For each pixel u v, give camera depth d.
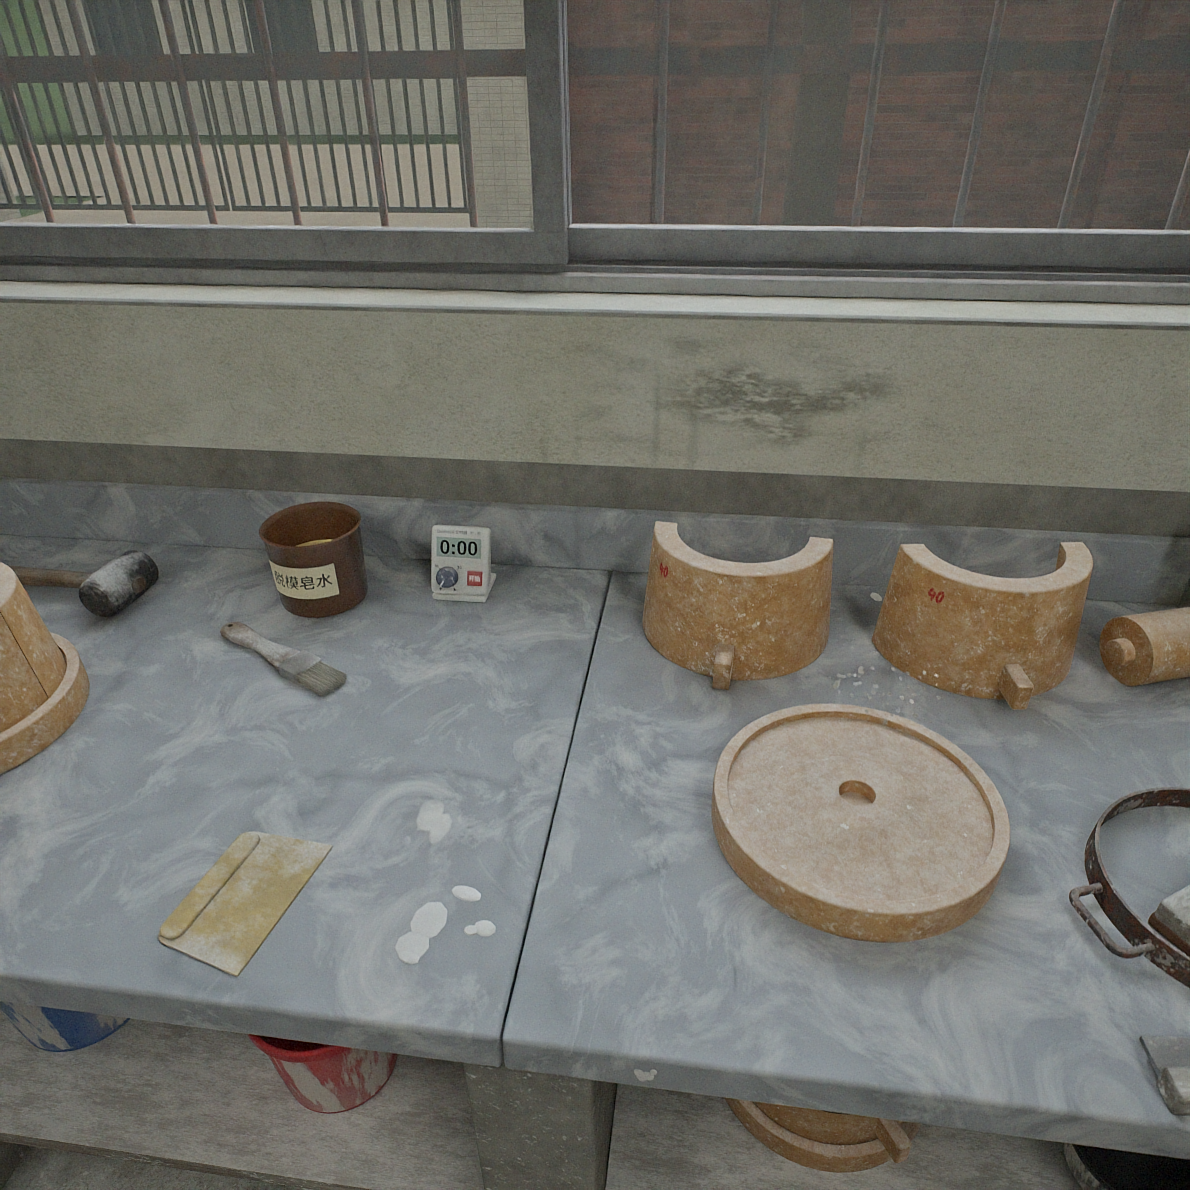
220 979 0.696
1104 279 1.046
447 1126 1.054
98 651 1.075
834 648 1.059
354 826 0.830
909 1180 0.998
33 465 1.283
